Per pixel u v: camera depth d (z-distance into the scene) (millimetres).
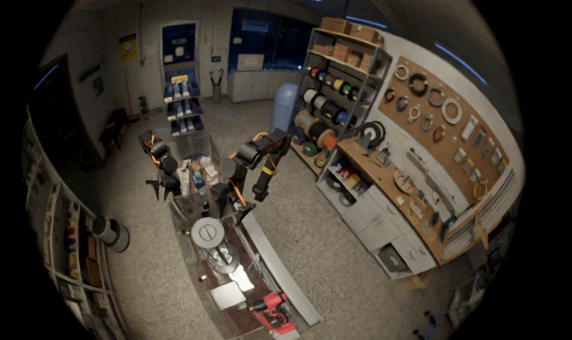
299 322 940
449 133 877
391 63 1250
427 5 434
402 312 809
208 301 988
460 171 797
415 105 1173
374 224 1411
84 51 663
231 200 510
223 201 536
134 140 2285
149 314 631
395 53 1152
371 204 1420
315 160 2378
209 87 3552
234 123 3112
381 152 1539
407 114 1294
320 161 2310
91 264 493
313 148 2524
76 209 615
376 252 1477
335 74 2012
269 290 882
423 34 1191
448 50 889
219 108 3485
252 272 971
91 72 990
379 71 1432
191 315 819
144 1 1172
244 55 2996
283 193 2102
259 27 2964
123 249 1009
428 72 893
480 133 486
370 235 1473
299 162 2592
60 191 440
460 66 985
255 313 549
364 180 1860
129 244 1113
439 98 885
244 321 668
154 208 1551
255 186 814
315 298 1151
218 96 3542
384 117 1590
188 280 1094
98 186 1413
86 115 1157
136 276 890
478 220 440
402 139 1446
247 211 509
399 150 1514
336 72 1984
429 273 963
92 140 1359
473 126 557
